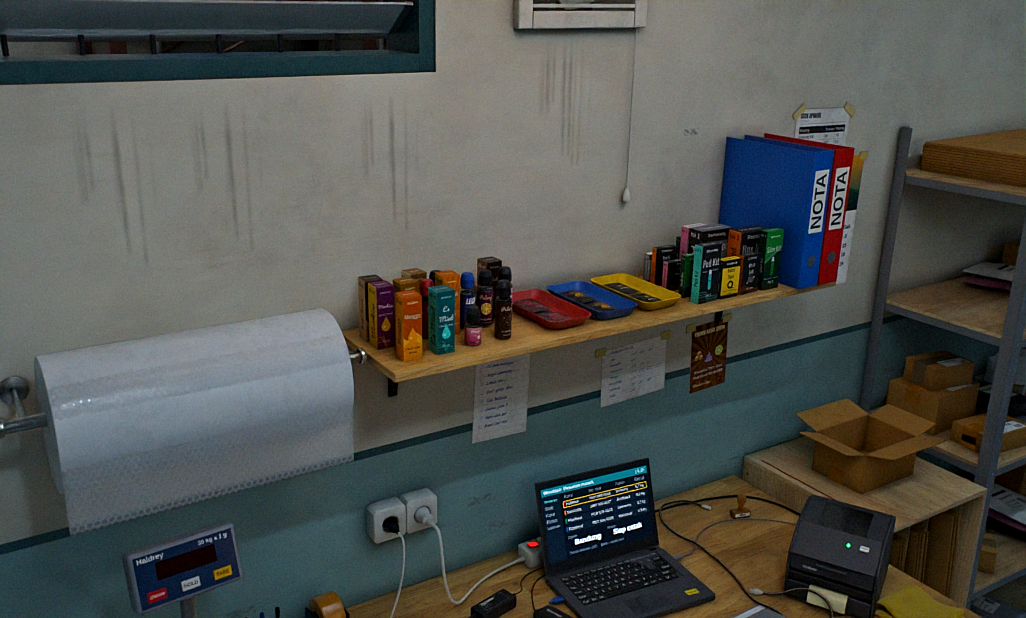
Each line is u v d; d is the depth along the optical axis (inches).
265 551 76.88
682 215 91.74
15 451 64.36
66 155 61.08
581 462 93.45
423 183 75.53
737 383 102.91
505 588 85.61
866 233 107.81
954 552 102.26
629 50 82.94
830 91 98.18
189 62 63.71
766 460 105.70
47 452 61.90
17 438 64.20
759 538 94.18
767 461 105.48
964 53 108.28
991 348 128.98
